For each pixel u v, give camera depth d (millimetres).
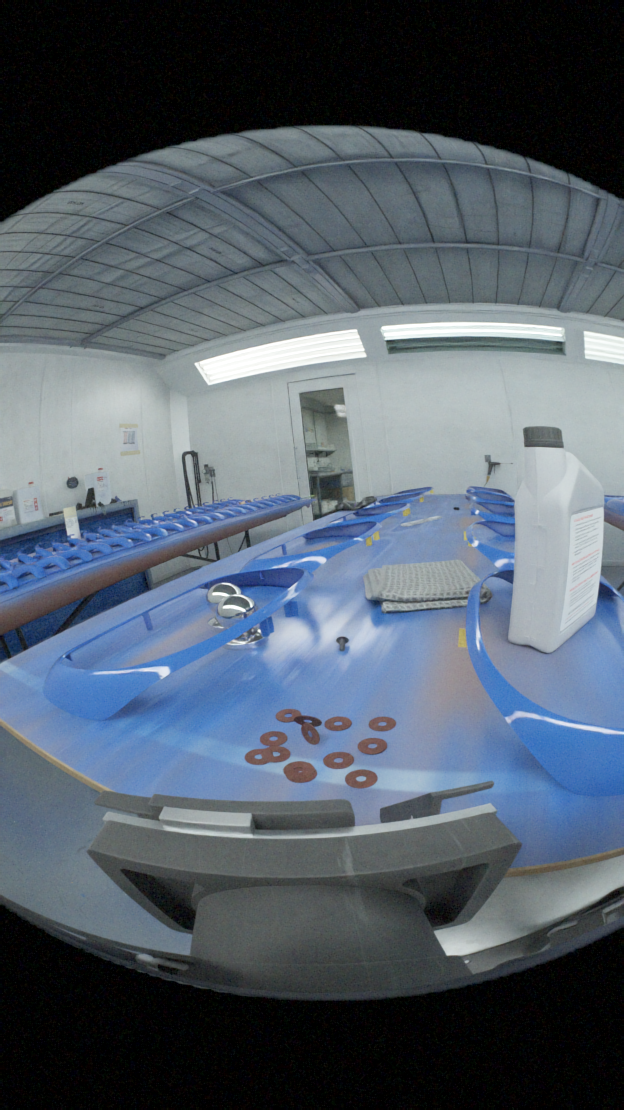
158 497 3526
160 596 691
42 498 2277
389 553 892
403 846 64
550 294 1649
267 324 2639
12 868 284
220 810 77
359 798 209
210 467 3720
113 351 2465
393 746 263
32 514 2041
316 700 339
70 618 1283
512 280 1575
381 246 1314
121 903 363
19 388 1815
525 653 379
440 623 487
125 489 3107
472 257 1342
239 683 376
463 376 2777
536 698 295
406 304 2299
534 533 351
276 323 2643
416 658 403
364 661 408
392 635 467
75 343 1985
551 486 326
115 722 297
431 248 1295
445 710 303
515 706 219
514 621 394
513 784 196
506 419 2798
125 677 302
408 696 332
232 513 1930
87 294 1302
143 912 352
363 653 427
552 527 333
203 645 343
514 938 71
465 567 660
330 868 56
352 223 1038
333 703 332
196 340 2762
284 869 55
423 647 427
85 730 277
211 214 793
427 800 92
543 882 147
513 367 2608
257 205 775
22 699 313
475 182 428
